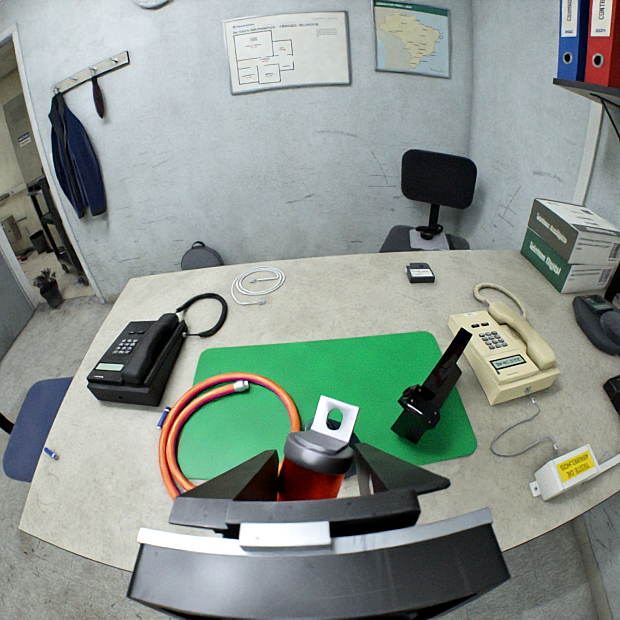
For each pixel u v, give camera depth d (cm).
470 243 164.6
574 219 57.5
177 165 147.9
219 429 45.7
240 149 145.5
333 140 144.3
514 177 110.1
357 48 110.7
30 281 259.9
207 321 66.2
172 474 38.6
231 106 129.5
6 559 62.3
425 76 118.4
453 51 106.6
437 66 113.3
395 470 9.6
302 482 14.4
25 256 320.8
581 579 50.7
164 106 124.9
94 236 170.4
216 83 120.4
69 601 58.1
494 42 86.0
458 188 135.9
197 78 117.3
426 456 39.4
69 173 131.0
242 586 5.3
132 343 56.0
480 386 47.4
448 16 92.3
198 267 172.4
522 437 38.5
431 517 32.5
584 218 58.7
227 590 5.2
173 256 185.9
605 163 56.5
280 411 47.8
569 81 40.2
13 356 166.9
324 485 14.4
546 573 58.7
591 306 54.0
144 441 44.1
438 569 5.2
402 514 6.6
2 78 170.9
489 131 119.0
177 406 47.8
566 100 63.0
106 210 159.9
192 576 5.5
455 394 46.8
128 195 155.7
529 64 72.6
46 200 174.6
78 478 37.7
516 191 111.2
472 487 34.5
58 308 209.3
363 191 163.8
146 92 117.9
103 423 46.5
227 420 47.0
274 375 53.5
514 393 42.6
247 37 104.8
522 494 31.6
